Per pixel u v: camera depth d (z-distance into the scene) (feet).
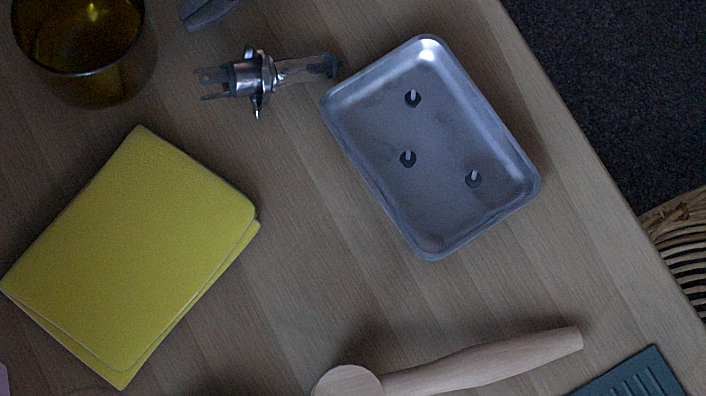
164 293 2.990
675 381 2.982
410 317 3.029
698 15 6.333
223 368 3.006
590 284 3.042
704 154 6.182
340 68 3.162
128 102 3.147
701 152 6.184
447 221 3.072
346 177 3.102
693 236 5.908
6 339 3.025
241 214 3.028
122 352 2.961
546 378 2.995
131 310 2.981
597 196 3.088
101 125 3.135
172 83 3.157
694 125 6.213
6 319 3.035
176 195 3.038
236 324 3.028
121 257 3.004
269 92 3.044
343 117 3.128
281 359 3.010
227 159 3.114
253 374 3.003
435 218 3.074
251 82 3.049
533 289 3.041
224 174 3.106
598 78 6.268
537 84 3.149
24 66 3.169
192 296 2.993
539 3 6.353
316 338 3.020
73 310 2.983
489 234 3.070
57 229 3.018
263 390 2.995
